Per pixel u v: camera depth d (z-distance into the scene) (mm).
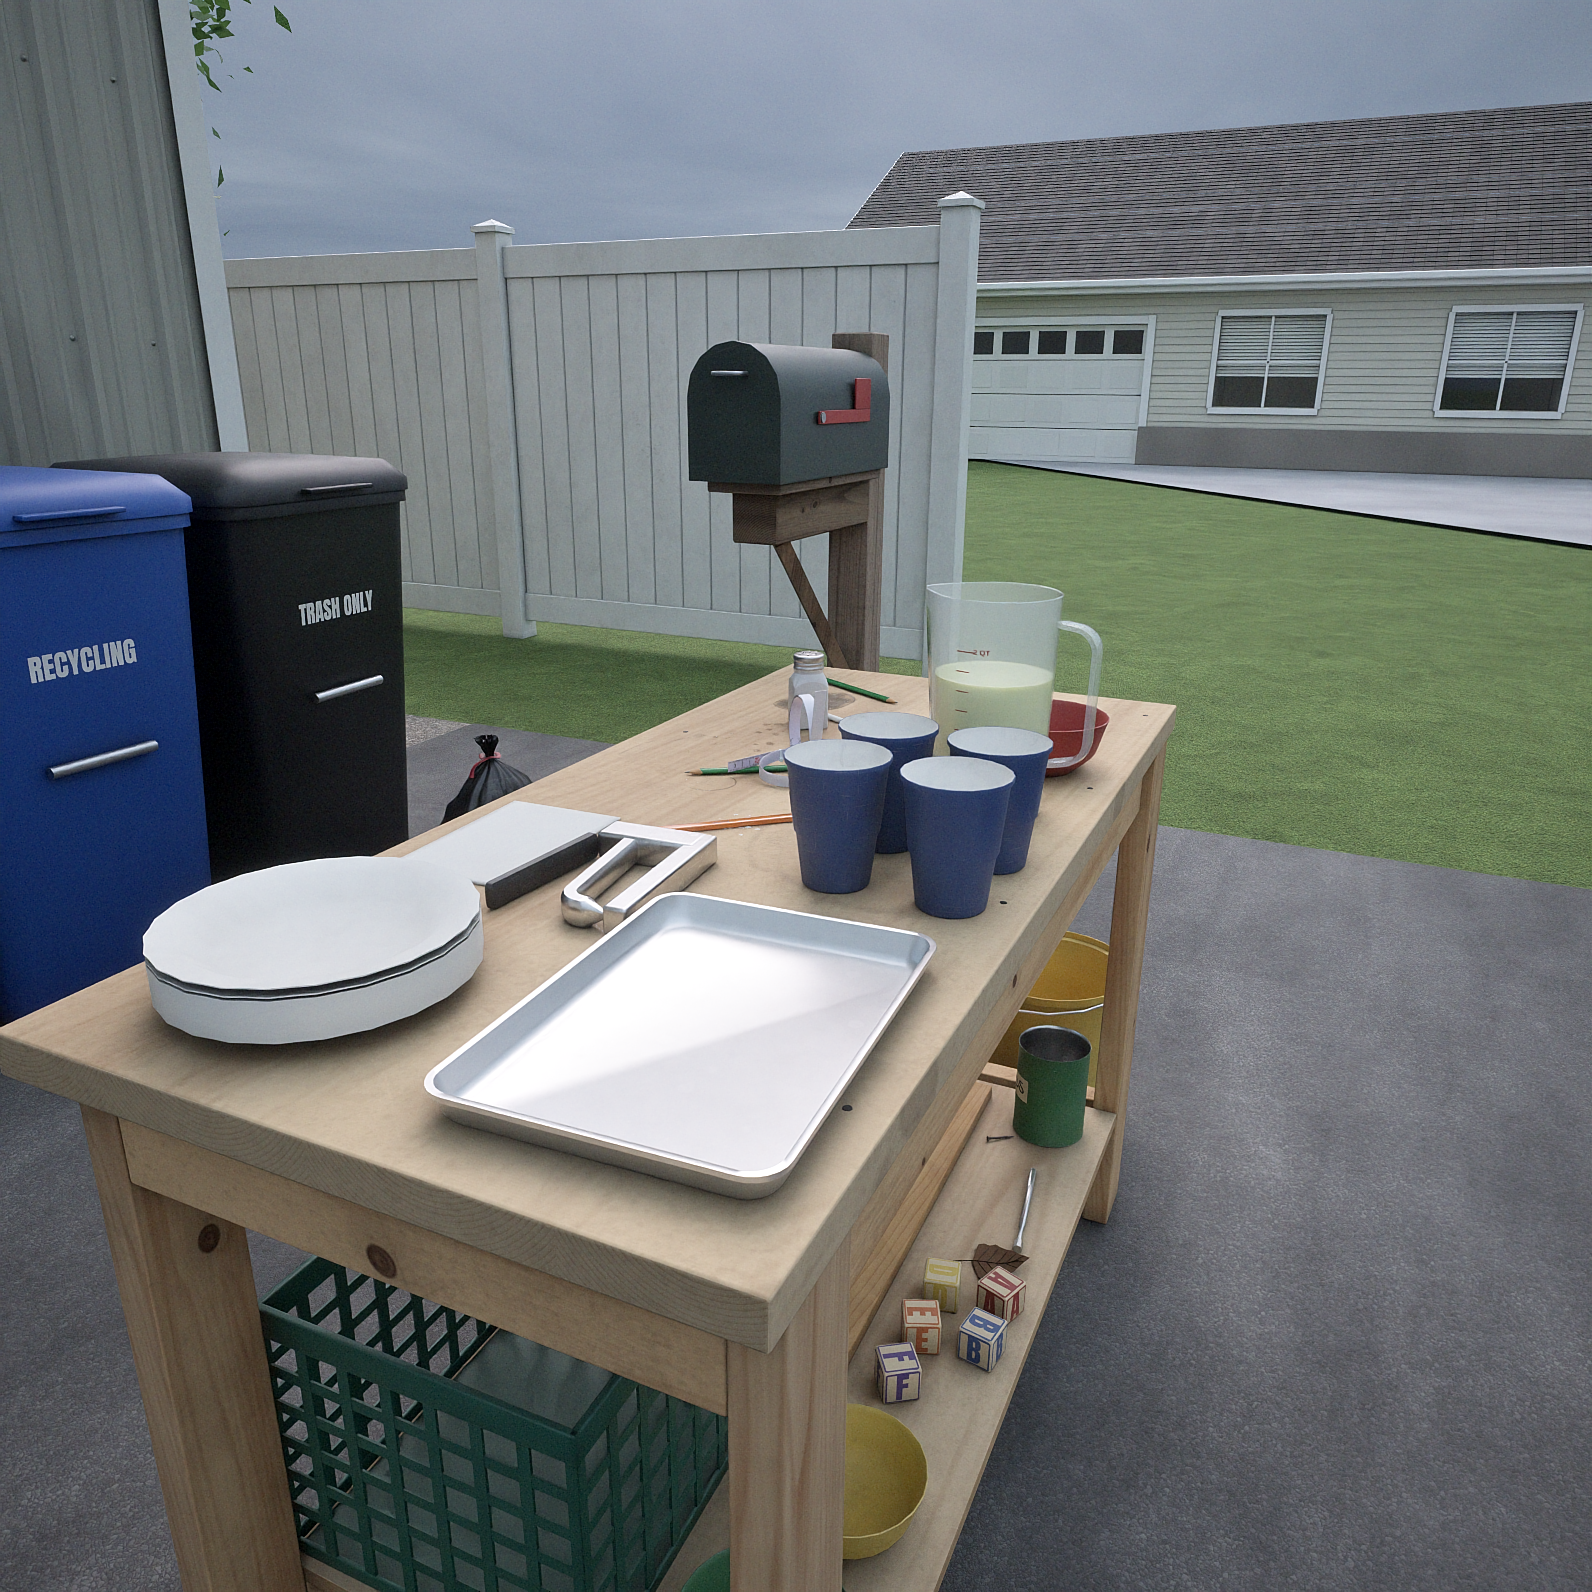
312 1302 1701
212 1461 986
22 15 2799
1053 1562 1332
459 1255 739
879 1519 1153
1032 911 1036
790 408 1961
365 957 856
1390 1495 1416
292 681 2800
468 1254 735
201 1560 994
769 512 2065
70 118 2933
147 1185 866
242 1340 996
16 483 2202
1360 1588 1306
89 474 2364
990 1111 1806
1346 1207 1912
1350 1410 1533
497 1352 1345
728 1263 619
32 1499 1399
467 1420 951
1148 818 1653
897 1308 1420
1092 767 1427
